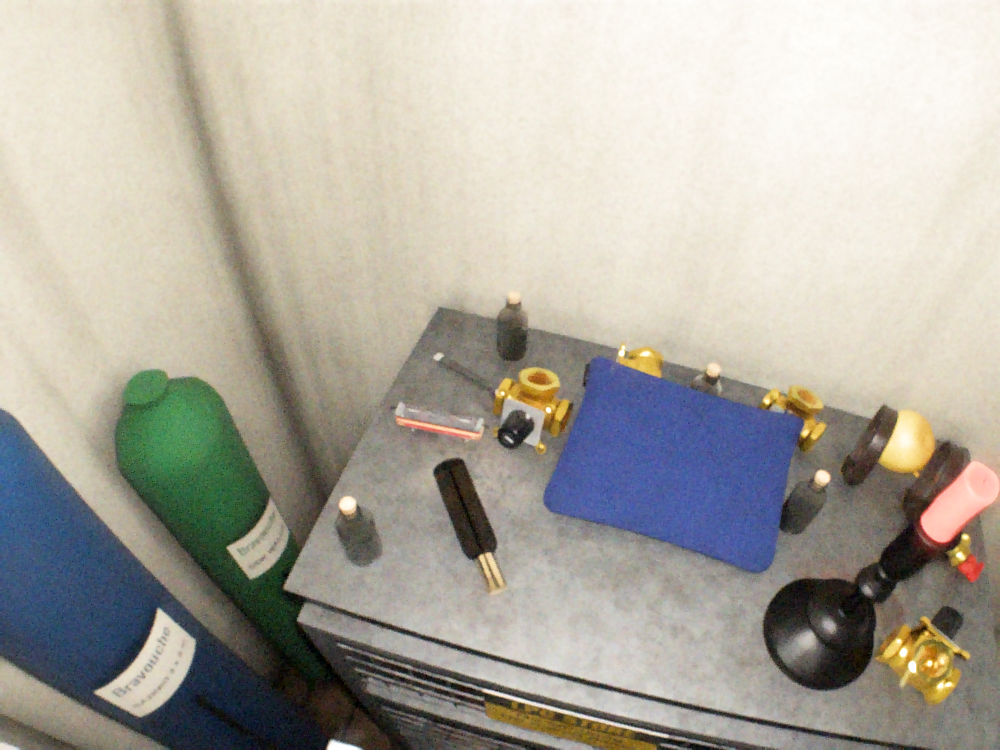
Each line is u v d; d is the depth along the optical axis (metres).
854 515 0.776
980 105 0.522
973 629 0.702
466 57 0.600
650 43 0.558
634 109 0.619
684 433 0.724
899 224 0.653
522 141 0.673
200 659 0.734
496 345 0.856
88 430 0.677
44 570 0.445
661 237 0.743
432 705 0.851
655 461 0.713
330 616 0.645
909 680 0.637
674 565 0.700
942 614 0.650
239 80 0.649
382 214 0.790
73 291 0.594
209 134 0.718
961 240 0.646
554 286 0.837
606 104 0.620
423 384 0.798
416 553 0.662
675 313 0.832
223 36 0.600
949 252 0.662
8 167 0.448
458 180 0.730
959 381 0.806
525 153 0.685
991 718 0.635
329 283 0.909
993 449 0.889
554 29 0.562
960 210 0.618
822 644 0.626
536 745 0.858
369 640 0.638
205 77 0.648
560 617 0.645
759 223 0.698
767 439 0.728
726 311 0.811
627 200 0.711
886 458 0.789
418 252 0.833
